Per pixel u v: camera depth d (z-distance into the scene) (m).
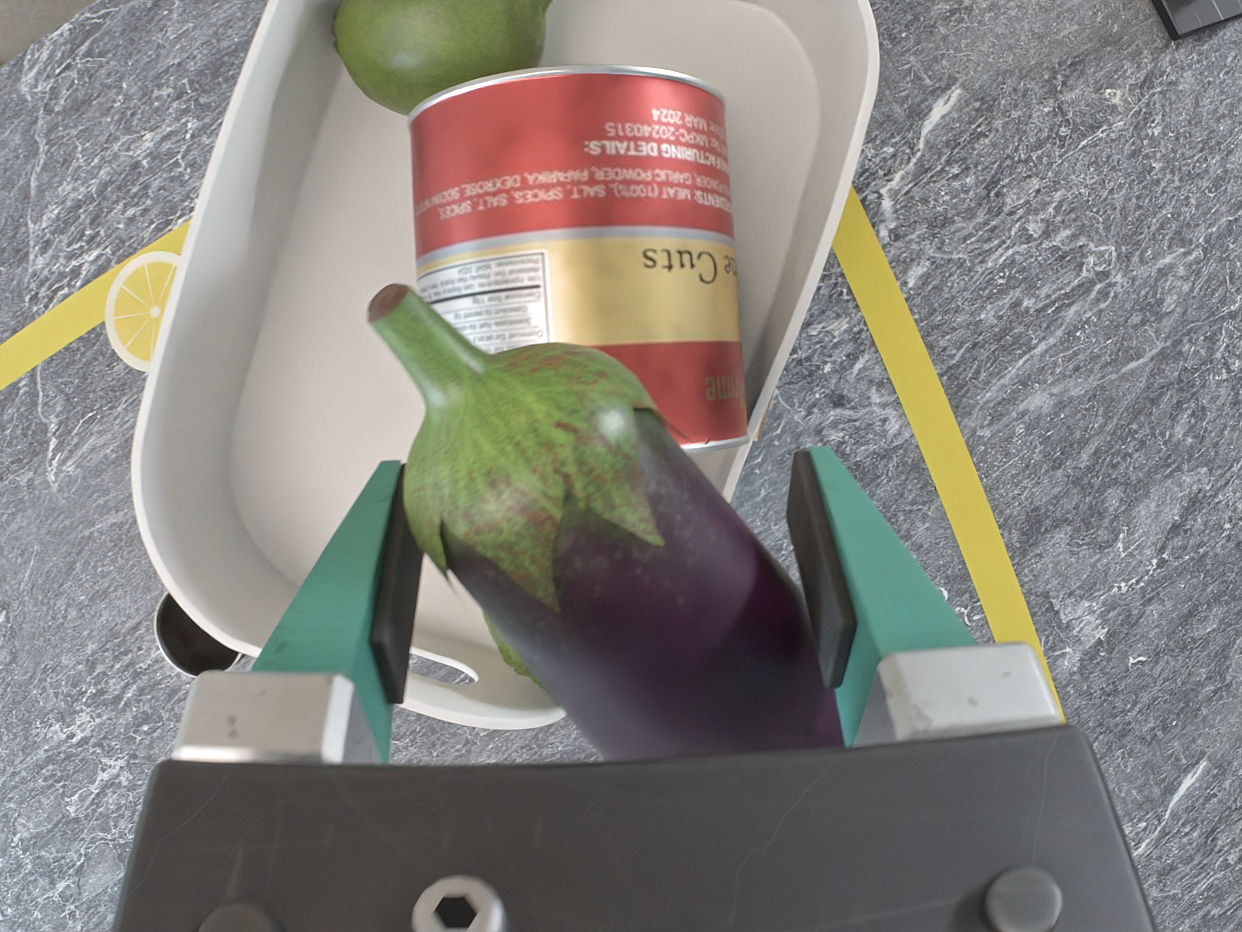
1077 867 0.063
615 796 0.070
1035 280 0.455
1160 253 0.454
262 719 0.086
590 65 0.227
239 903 0.060
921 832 0.067
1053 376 0.460
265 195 0.291
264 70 0.257
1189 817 0.483
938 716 0.086
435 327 0.103
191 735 0.084
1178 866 0.486
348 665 0.095
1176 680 0.475
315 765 0.072
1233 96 0.447
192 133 0.444
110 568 0.463
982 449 0.462
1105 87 0.446
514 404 0.103
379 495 0.118
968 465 0.463
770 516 0.464
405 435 0.327
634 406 0.107
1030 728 0.075
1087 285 0.456
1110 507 0.466
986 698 0.088
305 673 0.091
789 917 0.062
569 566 0.104
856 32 0.259
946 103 0.447
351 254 0.321
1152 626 0.472
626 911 0.063
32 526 0.460
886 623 0.100
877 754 0.072
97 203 0.446
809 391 0.459
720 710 0.113
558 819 0.068
